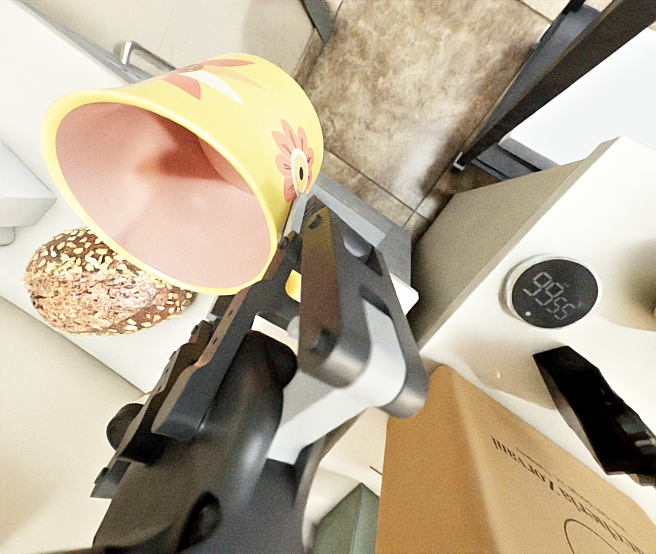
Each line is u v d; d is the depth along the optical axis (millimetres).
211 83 117
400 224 1130
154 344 428
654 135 665
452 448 218
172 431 70
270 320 98
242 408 62
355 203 835
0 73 371
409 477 245
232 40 725
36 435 364
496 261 299
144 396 347
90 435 386
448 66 977
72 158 118
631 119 666
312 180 173
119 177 140
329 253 68
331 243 71
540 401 313
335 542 352
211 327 141
